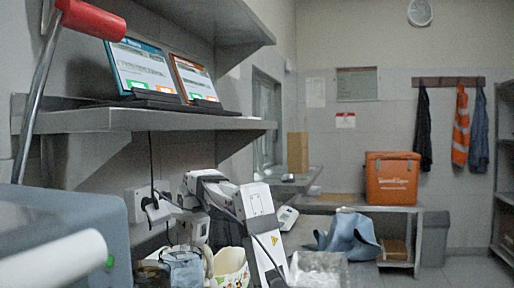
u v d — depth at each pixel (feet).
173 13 2.985
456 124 9.155
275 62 7.937
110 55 1.812
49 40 0.879
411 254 8.997
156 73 2.251
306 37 10.872
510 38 8.727
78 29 0.947
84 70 2.156
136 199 2.560
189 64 2.891
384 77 10.134
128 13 2.611
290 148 6.952
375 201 8.804
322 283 2.334
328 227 3.755
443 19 9.413
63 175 1.763
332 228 2.991
